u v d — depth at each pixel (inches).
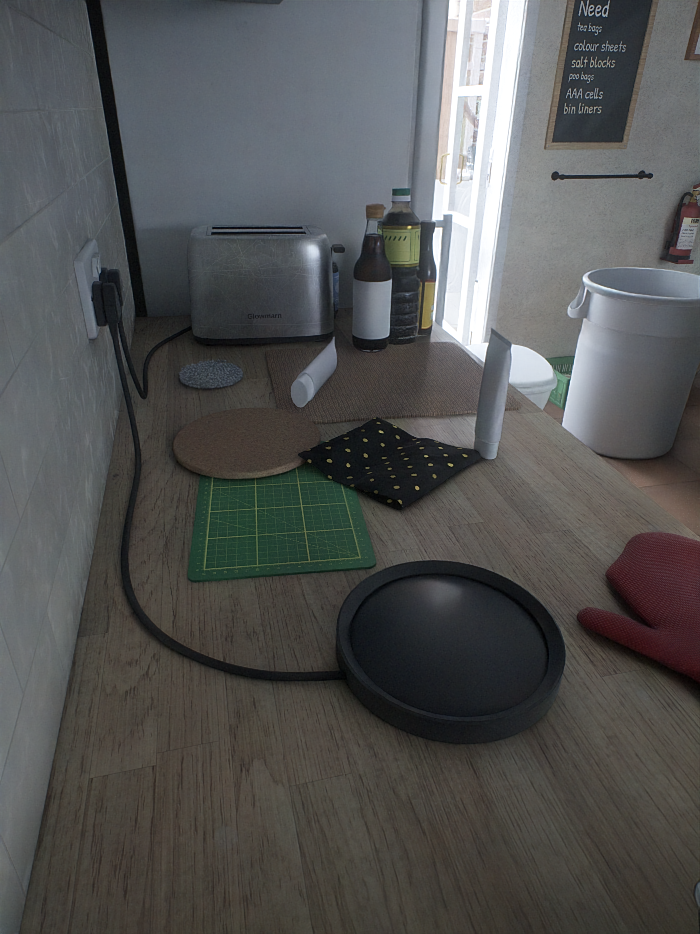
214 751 17.08
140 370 41.66
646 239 128.24
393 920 13.65
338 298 52.94
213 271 43.42
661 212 126.19
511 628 20.46
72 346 24.80
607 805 15.99
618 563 23.58
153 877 14.32
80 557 22.30
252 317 45.23
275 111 47.94
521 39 105.16
